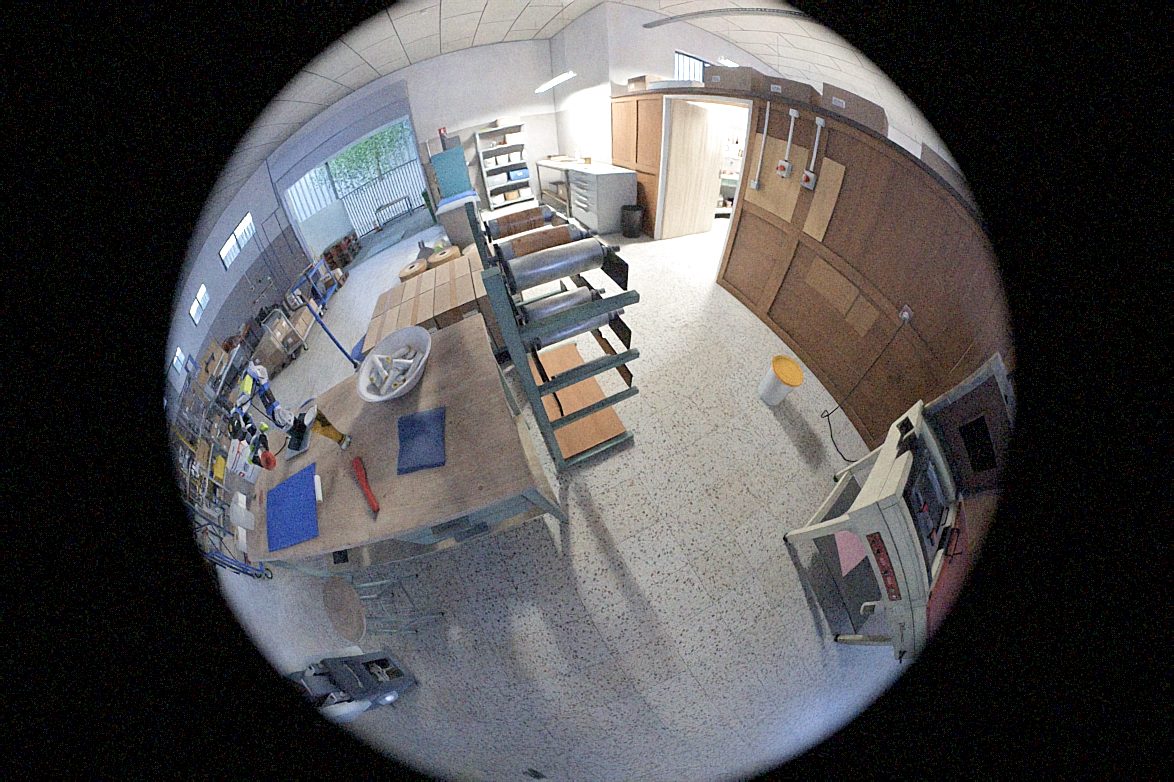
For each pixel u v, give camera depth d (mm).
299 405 1802
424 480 565
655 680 710
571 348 1953
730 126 2868
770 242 1715
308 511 450
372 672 404
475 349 826
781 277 1768
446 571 1096
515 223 871
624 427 1562
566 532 1265
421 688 534
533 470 1261
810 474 1311
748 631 808
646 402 1724
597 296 987
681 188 2641
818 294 1495
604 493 1388
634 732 455
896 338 921
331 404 714
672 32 1119
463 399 710
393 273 3290
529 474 581
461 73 1956
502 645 856
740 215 1847
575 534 1257
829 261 1261
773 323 2061
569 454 1474
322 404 715
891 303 878
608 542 1225
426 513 515
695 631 876
